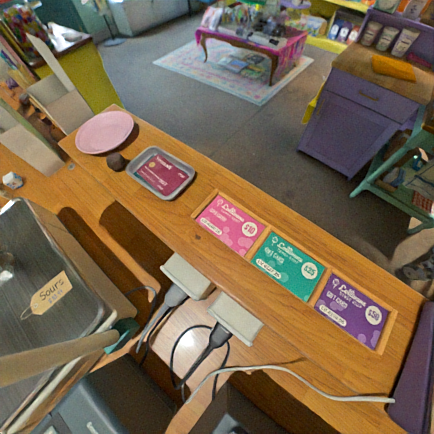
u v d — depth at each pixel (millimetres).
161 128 1886
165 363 306
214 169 320
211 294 357
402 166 1369
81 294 254
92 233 416
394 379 184
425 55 984
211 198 277
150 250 397
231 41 2028
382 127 1070
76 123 392
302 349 204
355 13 2247
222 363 305
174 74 2364
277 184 1552
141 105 2078
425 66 977
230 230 258
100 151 320
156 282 368
